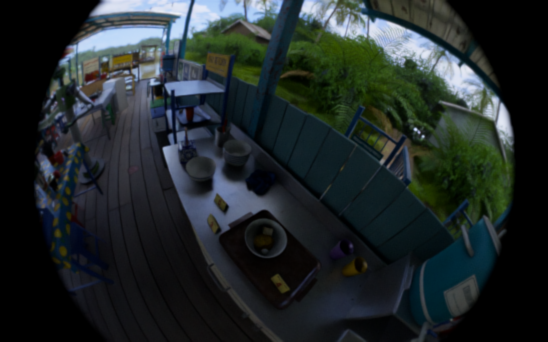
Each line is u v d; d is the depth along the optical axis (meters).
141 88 3.776
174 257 1.022
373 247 0.585
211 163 0.754
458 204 2.521
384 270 0.446
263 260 0.508
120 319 0.355
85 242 0.569
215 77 1.176
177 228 1.234
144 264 0.848
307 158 0.747
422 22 0.463
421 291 0.200
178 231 1.216
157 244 1.037
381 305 0.280
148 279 0.773
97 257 0.530
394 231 0.494
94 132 1.617
